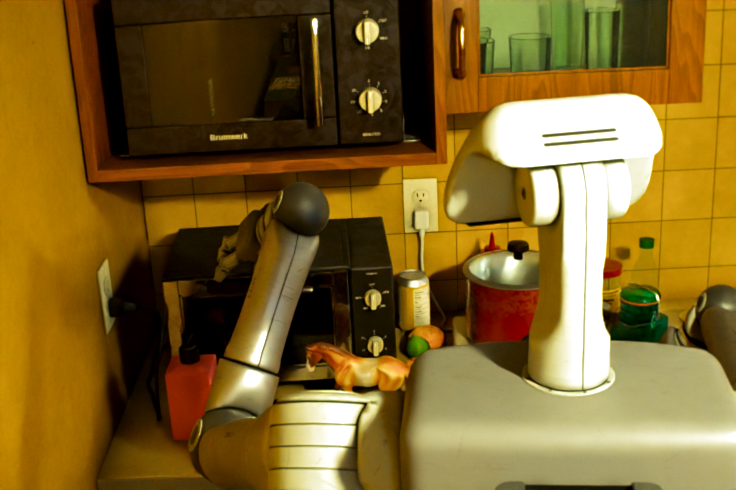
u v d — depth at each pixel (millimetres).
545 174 849
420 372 958
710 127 2146
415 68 2093
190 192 2186
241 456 1110
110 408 1836
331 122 1743
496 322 1893
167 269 1906
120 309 1835
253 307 1328
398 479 949
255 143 1754
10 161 1375
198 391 1782
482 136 853
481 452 858
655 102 1801
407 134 1861
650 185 2187
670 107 2131
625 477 851
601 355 900
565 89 1793
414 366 979
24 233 1419
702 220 2214
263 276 1334
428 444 862
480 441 857
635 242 2229
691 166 2174
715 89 2119
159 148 1755
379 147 1787
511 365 958
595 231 855
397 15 1684
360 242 1988
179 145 1754
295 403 976
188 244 2028
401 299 2158
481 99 1798
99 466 1741
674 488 850
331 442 959
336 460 957
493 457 858
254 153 1793
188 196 2189
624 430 847
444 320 2218
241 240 1453
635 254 2238
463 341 1989
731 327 1454
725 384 908
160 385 2018
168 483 1715
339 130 1751
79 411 1641
